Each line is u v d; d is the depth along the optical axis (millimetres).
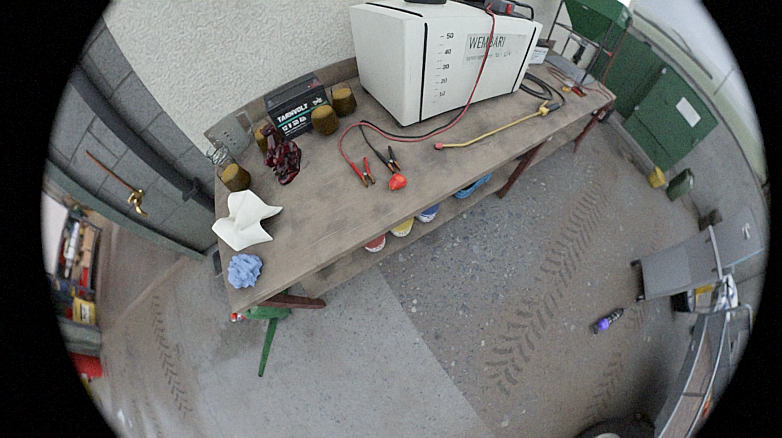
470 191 1018
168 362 647
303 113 570
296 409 700
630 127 1506
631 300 885
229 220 464
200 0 206
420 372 828
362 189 533
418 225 975
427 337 906
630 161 1481
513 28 427
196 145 599
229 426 554
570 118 712
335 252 462
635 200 1253
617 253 1049
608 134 1643
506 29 424
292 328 903
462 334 908
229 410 614
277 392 732
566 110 739
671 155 1085
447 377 813
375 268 1055
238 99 601
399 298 990
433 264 1065
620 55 1261
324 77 713
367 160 575
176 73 334
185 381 622
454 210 1009
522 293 984
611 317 814
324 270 880
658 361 600
